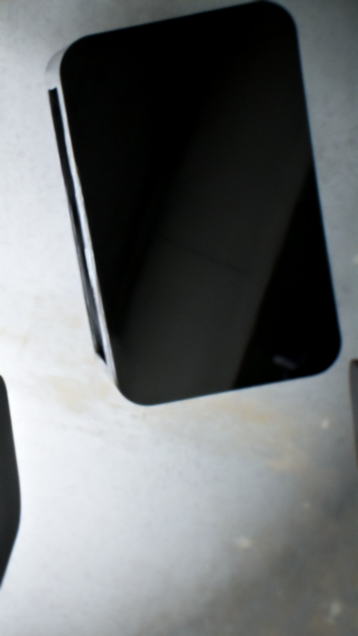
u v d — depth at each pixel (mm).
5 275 295
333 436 307
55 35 287
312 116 294
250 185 259
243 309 264
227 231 261
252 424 305
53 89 275
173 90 255
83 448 303
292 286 264
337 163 297
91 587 308
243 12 254
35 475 303
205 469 306
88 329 298
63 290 296
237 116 257
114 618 310
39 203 292
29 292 296
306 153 259
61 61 253
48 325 297
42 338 298
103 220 258
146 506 306
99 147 256
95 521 306
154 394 265
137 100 255
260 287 263
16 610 308
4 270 294
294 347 266
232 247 261
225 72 255
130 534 307
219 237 261
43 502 304
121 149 256
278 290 263
